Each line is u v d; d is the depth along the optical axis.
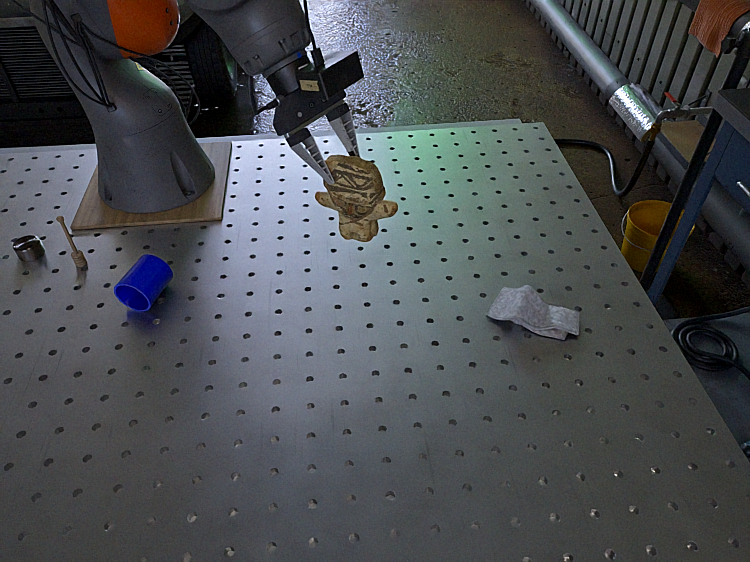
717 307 2.064
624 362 0.939
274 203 1.249
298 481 0.801
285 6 0.694
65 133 2.946
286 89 0.736
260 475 0.808
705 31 1.987
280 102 0.741
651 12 2.601
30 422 0.874
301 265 1.110
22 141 2.894
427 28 3.850
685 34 2.383
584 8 3.234
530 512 0.767
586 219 1.198
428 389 0.905
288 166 1.349
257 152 1.392
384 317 1.013
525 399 0.891
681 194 1.678
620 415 0.870
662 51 2.545
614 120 2.983
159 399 0.899
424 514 0.767
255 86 3.301
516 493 0.786
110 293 1.062
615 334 0.980
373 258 1.121
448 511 0.769
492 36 3.746
